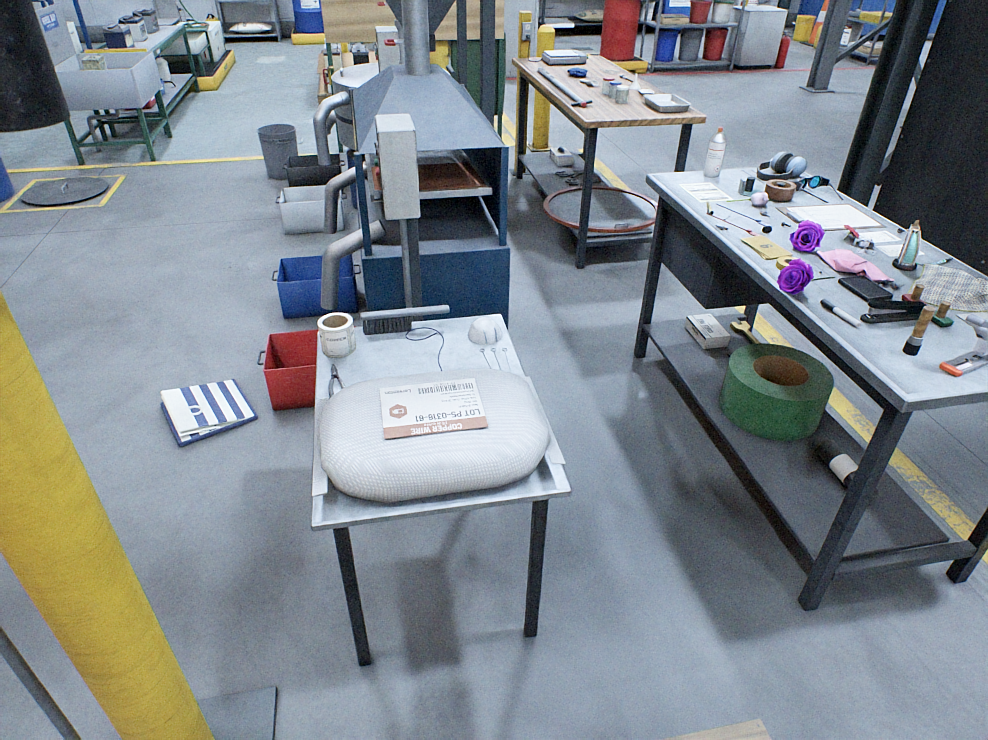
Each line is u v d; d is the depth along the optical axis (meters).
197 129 6.499
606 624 2.048
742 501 2.478
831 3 7.674
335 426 1.592
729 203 2.531
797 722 1.804
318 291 3.481
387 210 2.216
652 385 3.075
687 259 2.690
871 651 1.978
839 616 2.076
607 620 2.060
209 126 6.589
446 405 1.639
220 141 6.174
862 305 1.888
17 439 0.953
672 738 1.632
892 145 6.256
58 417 1.035
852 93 8.024
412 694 1.861
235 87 8.001
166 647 1.384
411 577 2.186
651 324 3.139
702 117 3.598
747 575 2.203
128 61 5.876
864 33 11.070
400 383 1.718
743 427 2.505
